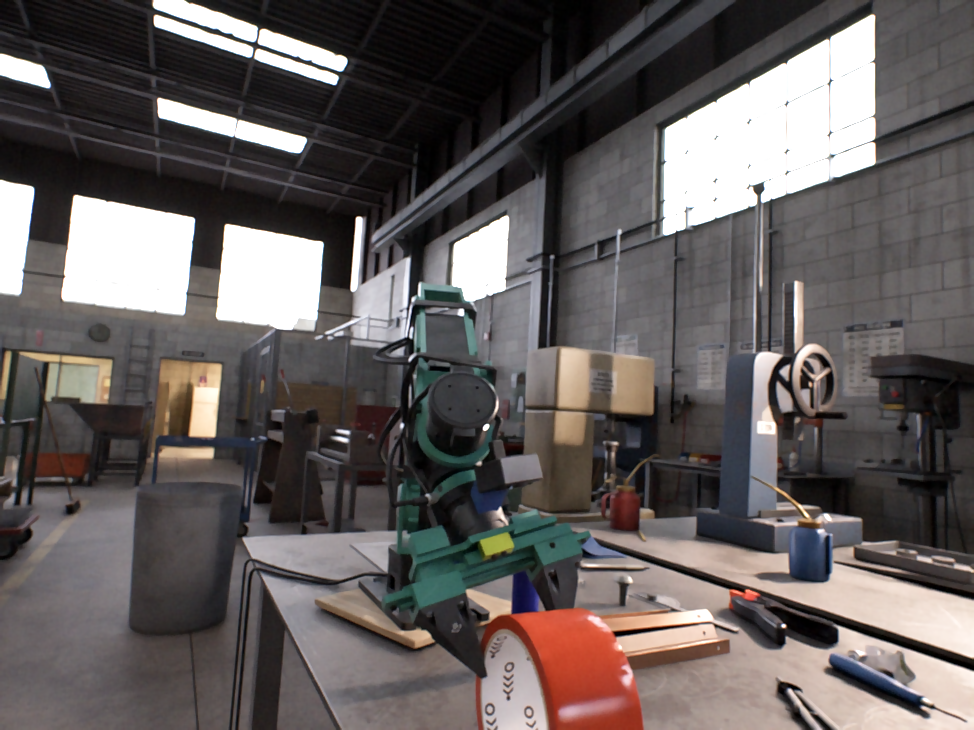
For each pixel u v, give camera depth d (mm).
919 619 930
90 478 7629
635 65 6309
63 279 14608
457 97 10835
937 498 3966
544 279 8262
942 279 4061
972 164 3971
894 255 4350
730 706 598
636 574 1120
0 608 3136
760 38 5757
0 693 2252
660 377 6339
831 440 4635
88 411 7710
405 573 799
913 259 4234
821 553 1137
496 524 518
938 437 3993
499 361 9515
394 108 11712
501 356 9472
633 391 2151
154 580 2905
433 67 10273
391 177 15223
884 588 1113
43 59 10633
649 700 602
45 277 14328
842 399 4588
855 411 4493
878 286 4429
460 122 12195
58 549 4401
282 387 8943
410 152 13678
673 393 6075
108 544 4633
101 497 6810
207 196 16342
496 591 959
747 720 571
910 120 4342
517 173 9851
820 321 4806
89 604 3267
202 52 10201
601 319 7318
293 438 6044
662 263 6470
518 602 663
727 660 719
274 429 7126
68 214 14643
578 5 8541
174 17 8487
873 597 1045
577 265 7811
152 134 13116
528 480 485
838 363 4643
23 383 5468
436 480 550
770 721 572
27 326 11077
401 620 733
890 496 4221
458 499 530
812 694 637
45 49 10372
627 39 6263
